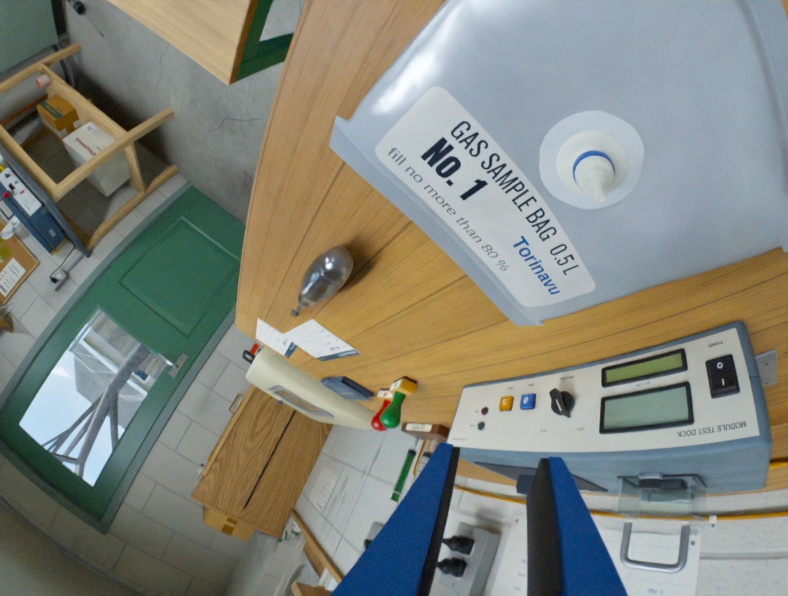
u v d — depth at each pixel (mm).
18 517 569
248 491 990
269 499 1018
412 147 117
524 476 244
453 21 76
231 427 1059
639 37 54
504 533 373
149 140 1544
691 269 102
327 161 154
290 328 397
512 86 87
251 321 455
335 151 140
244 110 1149
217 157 1461
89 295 1201
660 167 83
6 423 712
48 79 879
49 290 1059
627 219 106
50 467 793
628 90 69
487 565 340
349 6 87
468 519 445
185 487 1164
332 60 107
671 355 142
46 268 1072
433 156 117
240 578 978
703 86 54
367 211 173
